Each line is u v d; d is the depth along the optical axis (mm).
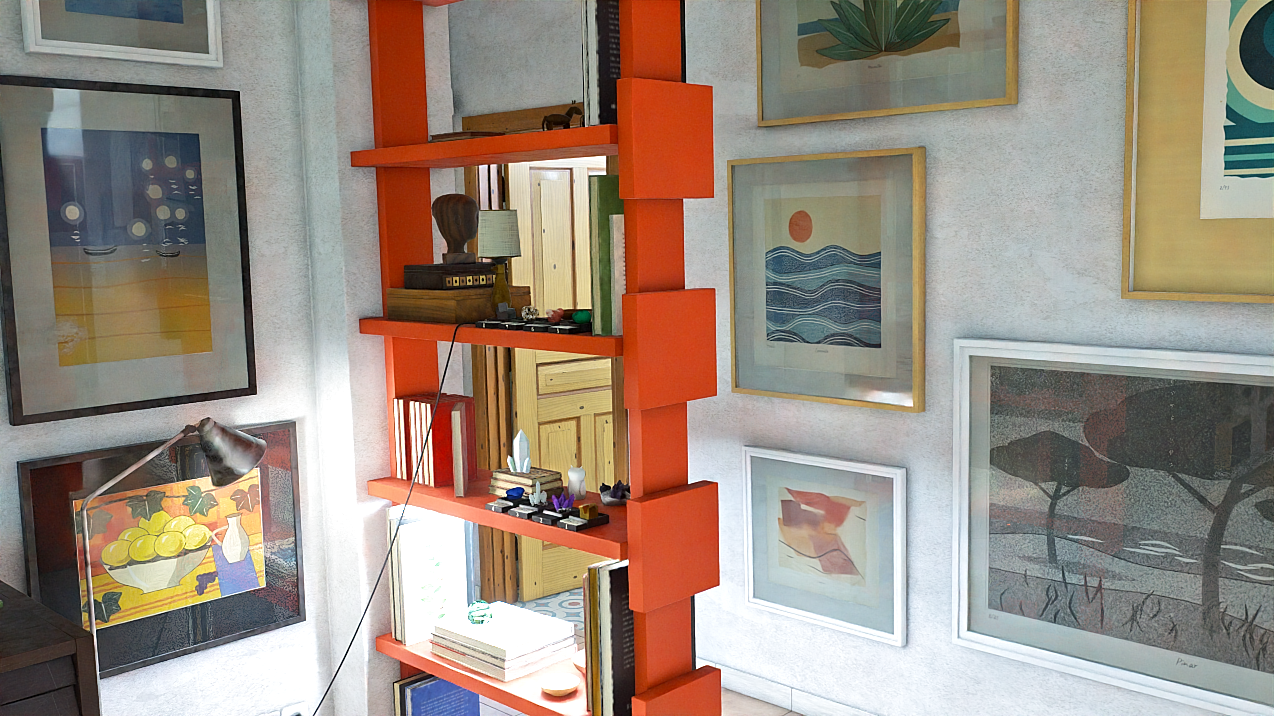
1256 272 2809
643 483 2570
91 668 2091
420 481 3155
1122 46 3002
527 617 3156
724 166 3959
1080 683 3260
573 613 5029
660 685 2648
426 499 3024
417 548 3195
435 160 2899
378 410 3224
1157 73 2917
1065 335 3187
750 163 3812
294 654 3281
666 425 2611
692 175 2548
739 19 3851
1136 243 2999
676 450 2641
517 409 5064
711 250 4037
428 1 3184
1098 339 3124
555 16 4461
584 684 2899
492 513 2835
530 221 5030
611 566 2616
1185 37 2862
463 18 4848
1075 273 3150
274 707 3248
